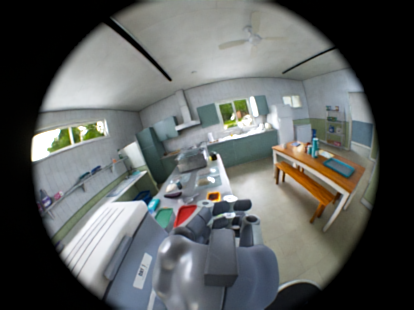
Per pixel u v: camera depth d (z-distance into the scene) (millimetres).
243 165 3049
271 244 803
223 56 1355
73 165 753
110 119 1780
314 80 1585
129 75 1060
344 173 391
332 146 1834
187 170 1474
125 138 2355
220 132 3335
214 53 1227
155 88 2031
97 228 164
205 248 50
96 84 692
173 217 653
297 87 2430
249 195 1801
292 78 2257
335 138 1666
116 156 1945
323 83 1251
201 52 1146
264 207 1403
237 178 2493
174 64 1332
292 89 2516
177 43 784
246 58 1428
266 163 2698
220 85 2776
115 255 105
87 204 886
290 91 2568
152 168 3238
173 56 1080
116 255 106
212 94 2902
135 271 124
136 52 642
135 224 226
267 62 1500
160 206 810
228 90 2828
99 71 517
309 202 1006
